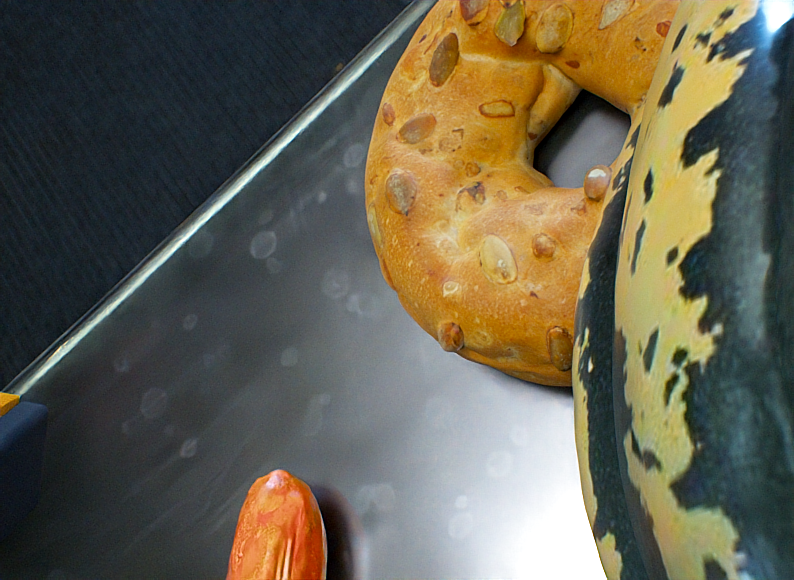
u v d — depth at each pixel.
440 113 0.241
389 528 0.247
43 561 0.277
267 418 0.265
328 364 0.263
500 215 0.228
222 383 0.272
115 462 0.277
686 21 0.150
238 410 0.269
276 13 1.469
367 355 0.260
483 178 0.238
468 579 0.238
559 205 0.225
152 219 1.451
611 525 0.145
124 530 0.271
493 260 0.222
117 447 0.278
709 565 0.120
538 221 0.224
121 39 1.555
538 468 0.238
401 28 0.281
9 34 1.632
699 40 0.143
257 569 0.236
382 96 0.278
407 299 0.233
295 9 1.458
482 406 0.247
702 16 0.146
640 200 0.142
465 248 0.229
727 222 0.125
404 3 1.398
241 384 0.270
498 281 0.220
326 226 0.274
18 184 1.551
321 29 1.436
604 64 0.235
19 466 0.076
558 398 0.241
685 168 0.134
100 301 0.295
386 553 0.246
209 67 1.484
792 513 0.112
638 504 0.135
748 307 0.119
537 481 0.238
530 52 0.241
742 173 0.126
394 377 0.256
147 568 0.266
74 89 1.561
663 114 0.143
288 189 0.280
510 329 0.220
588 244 0.219
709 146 0.132
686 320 0.126
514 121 0.243
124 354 0.285
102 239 1.473
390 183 0.236
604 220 0.170
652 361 0.130
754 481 0.115
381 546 0.247
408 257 0.231
